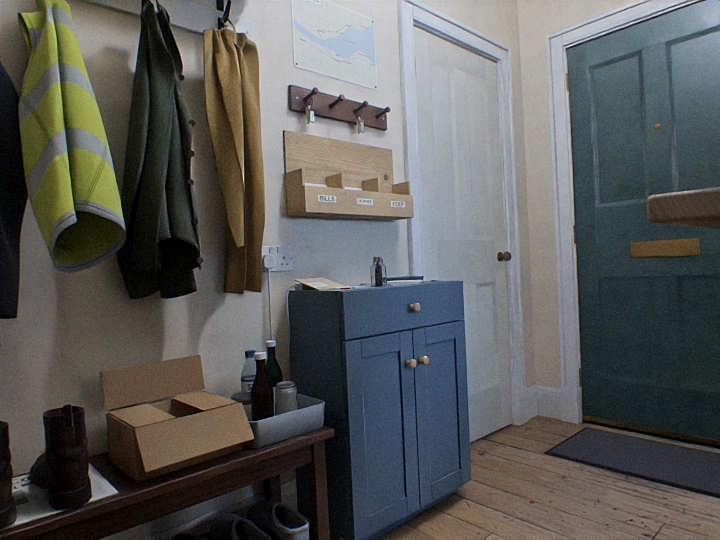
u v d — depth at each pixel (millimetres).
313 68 1800
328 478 1540
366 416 1514
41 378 1203
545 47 2708
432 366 1733
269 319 1652
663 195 341
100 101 1310
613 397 2520
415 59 2199
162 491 1063
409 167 2107
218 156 1445
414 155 2146
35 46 1142
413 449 1644
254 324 1613
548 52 2667
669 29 2256
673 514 1657
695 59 2194
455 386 1820
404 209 1946
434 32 2290
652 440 2329
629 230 2431
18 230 1137
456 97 2401
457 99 2406
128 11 1345
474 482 1996
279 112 1698
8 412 1154
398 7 2110
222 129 1458
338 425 1491
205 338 1497
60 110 1046
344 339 1455
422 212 2205
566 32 2599
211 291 1514
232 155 1443
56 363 1226
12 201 1123
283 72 1713
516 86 2785
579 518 1671
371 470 1522
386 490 1564
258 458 1225
